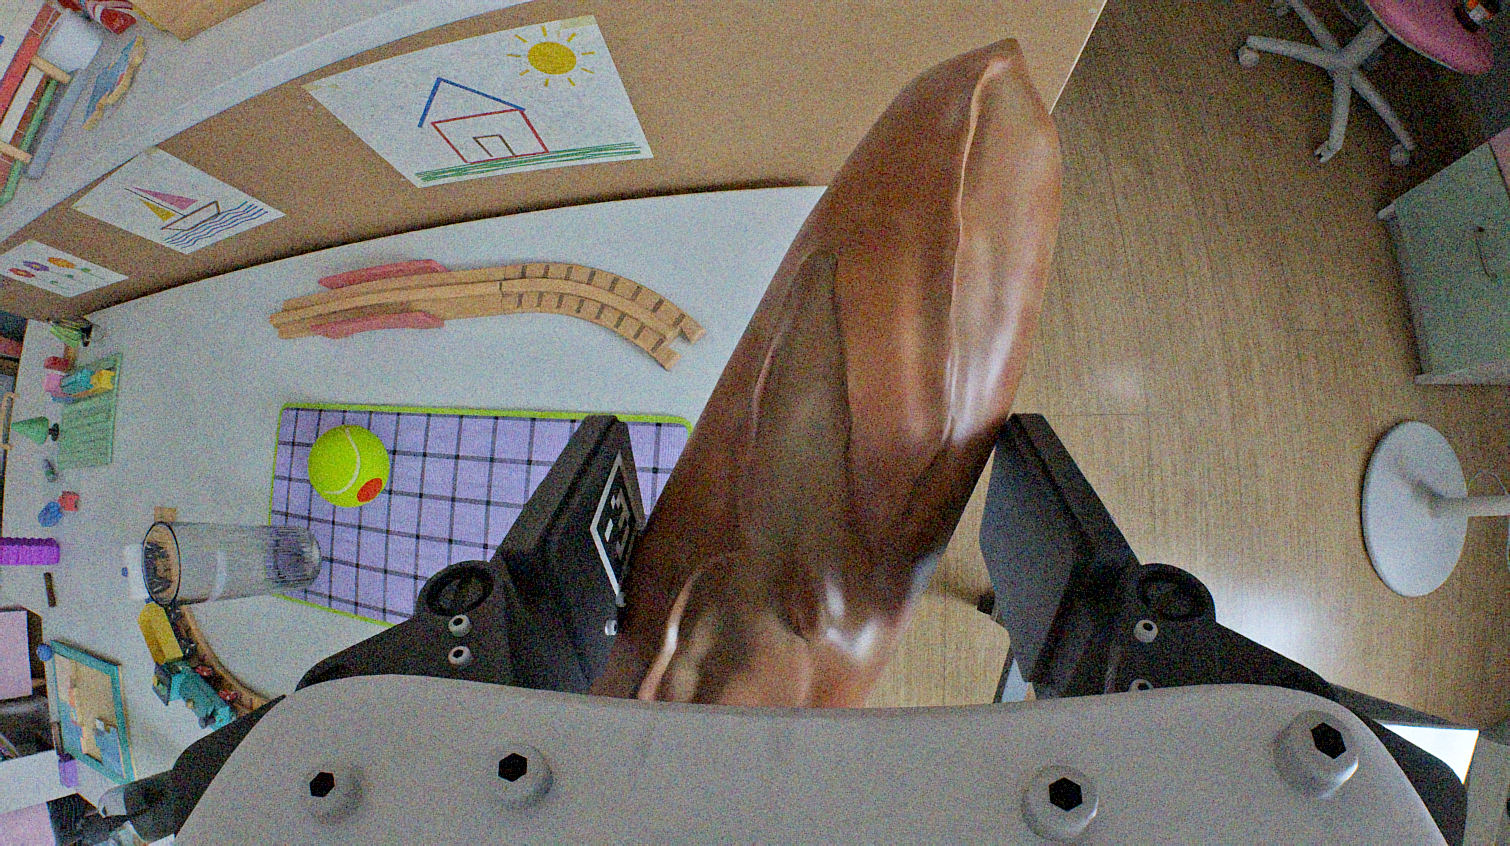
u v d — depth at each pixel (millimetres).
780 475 90
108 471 490
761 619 88
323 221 456
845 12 272
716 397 100
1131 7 1052
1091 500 75
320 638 421
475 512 418
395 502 428
